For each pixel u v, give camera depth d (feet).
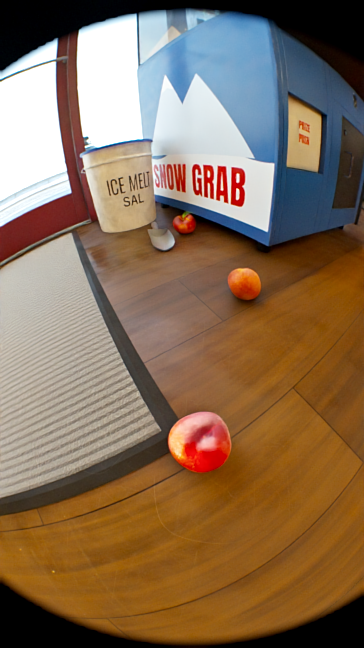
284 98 0.756
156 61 1.055
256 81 0.731
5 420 0.829
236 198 1.725
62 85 1.154
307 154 1.296
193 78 1.048
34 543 0.388
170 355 1.175
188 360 1.147
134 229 2.611
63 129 1.842
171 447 0.683
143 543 0.513
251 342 1.208
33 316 1.453
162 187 2.721
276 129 0.970
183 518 0.602
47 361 1.134
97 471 0.715
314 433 0.802
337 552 0.345
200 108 1.312
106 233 2.634
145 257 1.991
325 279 1.641
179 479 0.725
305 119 1.003
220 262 1.843
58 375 1.063
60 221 2.919
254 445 0.808
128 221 2.510
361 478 0.582
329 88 0.694
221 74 0.846
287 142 1.063
